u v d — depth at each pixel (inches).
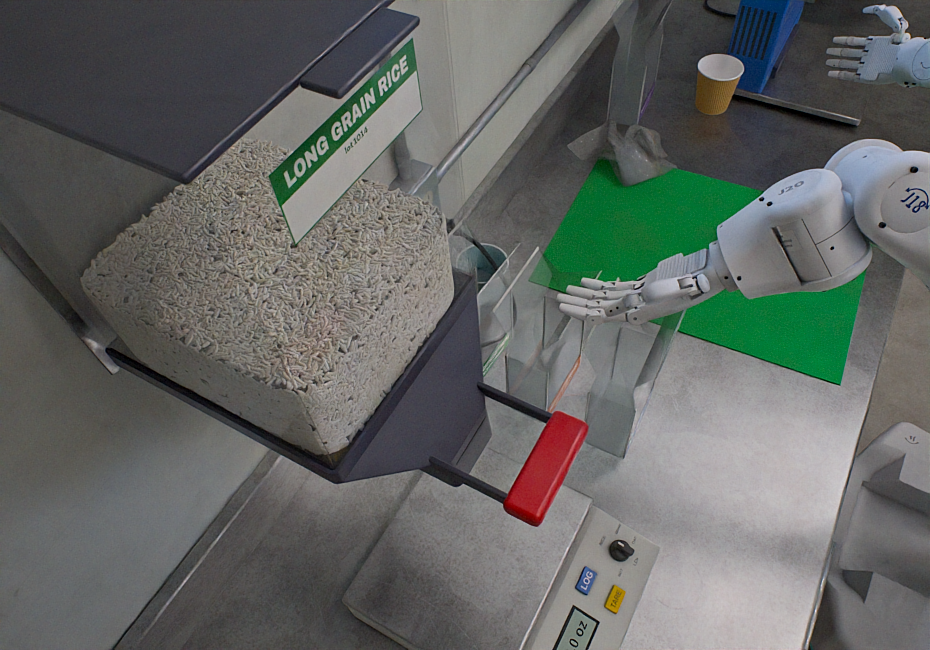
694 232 50.02
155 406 28.54
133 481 29.01
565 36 53.12
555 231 50.96
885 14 47.06
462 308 24.61
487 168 49.26
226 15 14.15
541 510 21.84
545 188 53.71
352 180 15.89
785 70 59.46
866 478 62.03
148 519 30.74
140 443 28.55
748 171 53.58
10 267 20.91
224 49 13.40
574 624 33.25
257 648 35.03
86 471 26.53
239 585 36.95
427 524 35.36
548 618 33.22
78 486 26.45
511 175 51.15
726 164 54.19
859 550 59.22
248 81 12.73
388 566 34.21
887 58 47.45
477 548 34.49
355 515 38.90
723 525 37.42
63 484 25.77
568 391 42.88
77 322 23.43
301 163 14.08
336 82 12.62
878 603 53.78
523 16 45.45
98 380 25.43
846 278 25.48
